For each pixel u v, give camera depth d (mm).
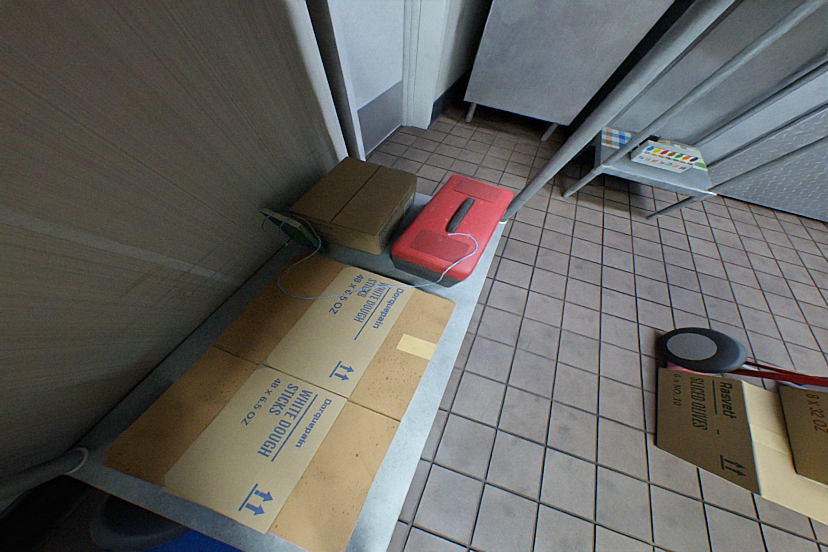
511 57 1016
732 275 969
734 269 989
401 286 546
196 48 306
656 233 1063
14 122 218
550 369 693
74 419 397
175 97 311
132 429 368
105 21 235
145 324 427
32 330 298
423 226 481
